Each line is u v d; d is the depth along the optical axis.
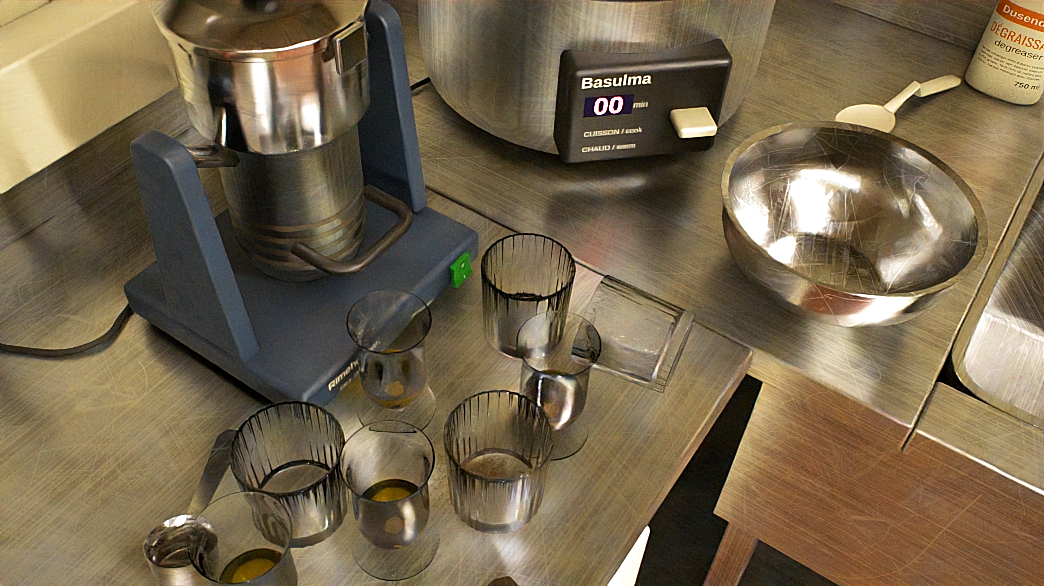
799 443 0.954
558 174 1.055
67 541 0.734
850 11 1.318
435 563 0.735
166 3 0.658
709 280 0.955
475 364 0.869
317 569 0.728
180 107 1.055
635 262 0.967
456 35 1.002
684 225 1.008
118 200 0.996
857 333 0.915
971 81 1.198
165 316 0.834
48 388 0.831
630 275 0.954
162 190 0.685
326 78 0.678
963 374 0.887
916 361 0.895
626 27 0.917
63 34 0.848
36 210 0.953
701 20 0.933
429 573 0.730
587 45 0.933
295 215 0.769
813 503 0.998
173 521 0.719
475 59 1.000
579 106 0.946
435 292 0.891
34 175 0.933
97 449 0.791
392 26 0.798
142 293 0.844
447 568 0.733
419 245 0.899
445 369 0.864
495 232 0.988
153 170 0.674
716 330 0.912
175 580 0.688
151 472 0.779
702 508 1.574
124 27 0.893
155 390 0.834
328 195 0.771
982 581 0.923
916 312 0.849
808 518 1.018
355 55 0.672
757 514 1.066
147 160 0.670
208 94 0.674
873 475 0.920
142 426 0.808
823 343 0.905
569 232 0.993
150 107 1.018
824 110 1.158
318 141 0.710
